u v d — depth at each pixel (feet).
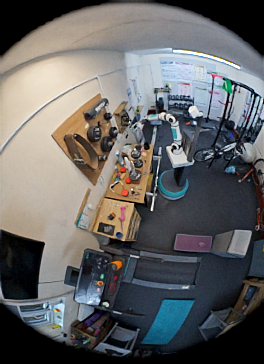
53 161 2.254
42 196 2.012
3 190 1.057
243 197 5.501
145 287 4.229
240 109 6.439
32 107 1.322
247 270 2.580
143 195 4.376
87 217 3.633
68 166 2.772
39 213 1.908
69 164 2.799
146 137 10.579
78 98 2.507
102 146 4.015
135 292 4.108
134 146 5.991
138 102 8.259
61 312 1.289
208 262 4.201
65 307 1.638
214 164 7.521
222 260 3.932
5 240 0.748
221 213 5.538
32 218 1.704
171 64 6.785
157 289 4.028
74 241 3.060
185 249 4.574
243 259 3.270
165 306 3.163
